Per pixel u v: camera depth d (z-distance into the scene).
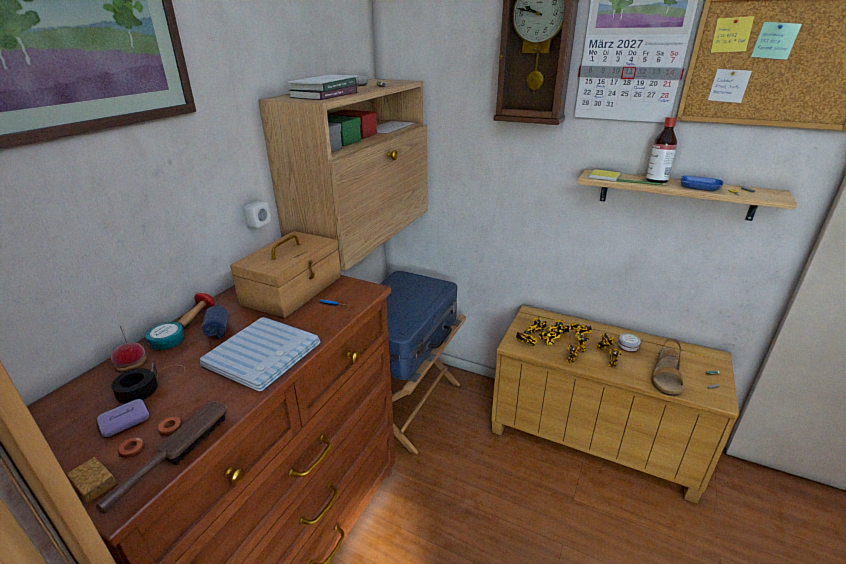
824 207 1.438
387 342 1.517
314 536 1.353
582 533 1.622
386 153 1.618
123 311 1.152
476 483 1.803
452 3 1.657
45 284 0.985
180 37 1.135
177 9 1.114
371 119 1.612
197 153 1.244
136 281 1.166
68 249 1.010
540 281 1.987
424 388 2.277
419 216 1.965
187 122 1.199
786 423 1.733
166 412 0.975
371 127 1.628
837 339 1.535
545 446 1.956
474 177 1.912
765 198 1.401
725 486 1.778
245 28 1.297
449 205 2.022
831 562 1.524
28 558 0.503
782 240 1.526
